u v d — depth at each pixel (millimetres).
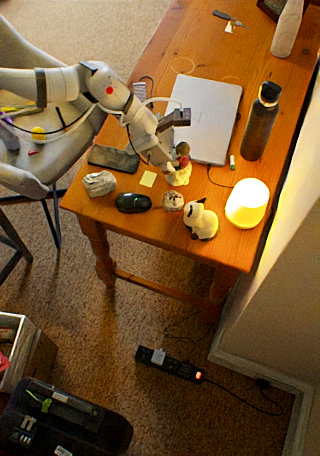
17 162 1632
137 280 1727
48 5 2740
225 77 1470
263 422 1689
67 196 1258
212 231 1175
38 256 1987
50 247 2007
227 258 1176
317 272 850
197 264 1977
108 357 1790
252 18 1598
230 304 1725
